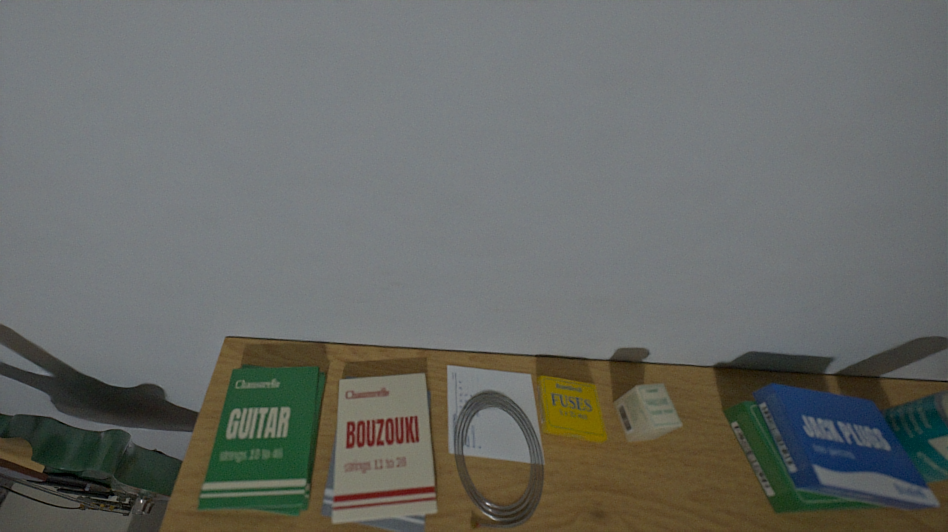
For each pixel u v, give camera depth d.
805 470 0.369
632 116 0.235
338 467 0.401
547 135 0.248
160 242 0.358
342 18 0.202
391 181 0.285
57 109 0.254
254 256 0.366
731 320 0.404
